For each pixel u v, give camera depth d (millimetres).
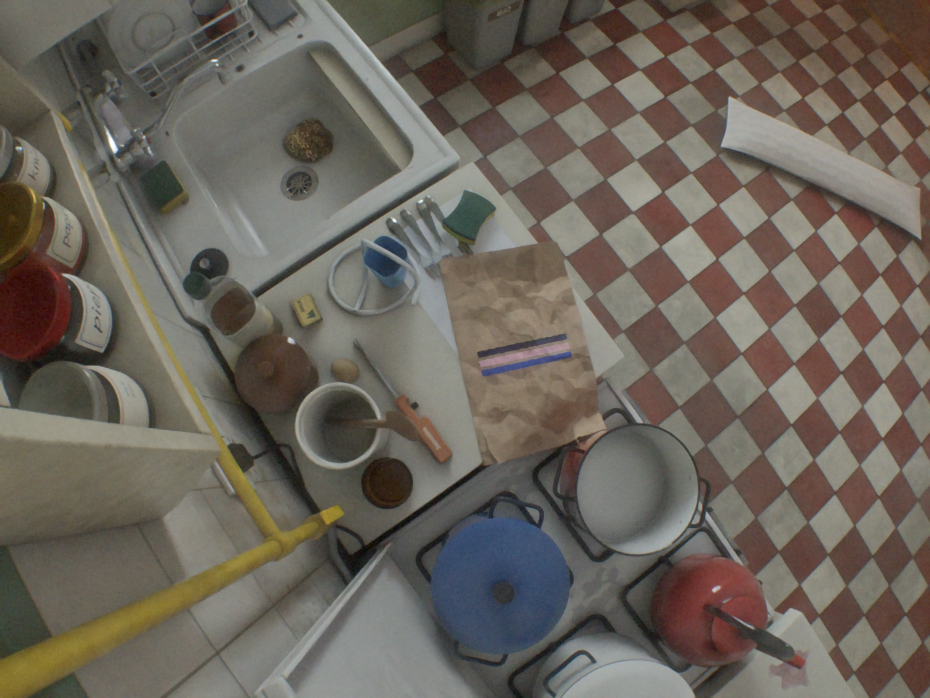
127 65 953
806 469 1759
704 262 1907
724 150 2018
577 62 2073
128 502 317
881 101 2153
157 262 869
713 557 818
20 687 151
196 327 895
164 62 1005
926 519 1731
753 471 1751
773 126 1915
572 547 901
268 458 826
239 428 784
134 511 343
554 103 2022
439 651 721
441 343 921
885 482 1758
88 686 226
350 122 1197
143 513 364
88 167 781
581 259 1885
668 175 1977
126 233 800
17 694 149
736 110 1980
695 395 1799
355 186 1165
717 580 753
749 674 817
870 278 1935
